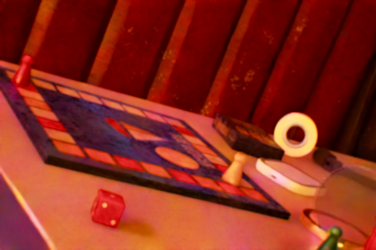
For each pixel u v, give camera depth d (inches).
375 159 66.75
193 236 20.57
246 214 24.68
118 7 52.09
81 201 19.64
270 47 59.97
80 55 51.52
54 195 19.26
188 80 56.93
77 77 52.11
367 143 67.85
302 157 38.71
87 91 32.81
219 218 23.08
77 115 26.86
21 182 19.19
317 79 64.59
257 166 31.65
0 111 24.48
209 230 21.60
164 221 20.77
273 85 62.00
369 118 68.25
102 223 18.62
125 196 21.45
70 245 16.73
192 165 26.72
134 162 24.07
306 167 36.58
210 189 24.68
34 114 24.68
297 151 37.57
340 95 66.17
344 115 67.90
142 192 22.44
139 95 55.38
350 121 68.00
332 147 69.12
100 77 53.19
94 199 19.04
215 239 21.07
